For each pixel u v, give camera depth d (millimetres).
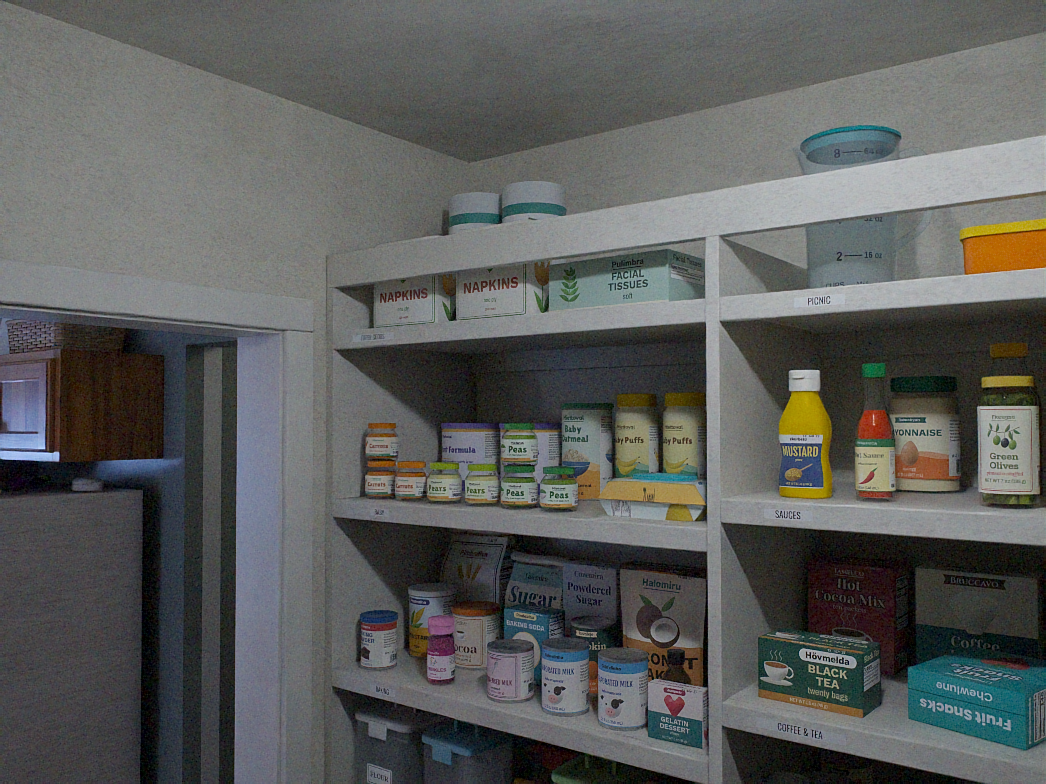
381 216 1746
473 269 1431
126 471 2781
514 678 1403
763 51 1368
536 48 1356
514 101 1582
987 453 1027
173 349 2639
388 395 1724
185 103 1414
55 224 1251
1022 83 1317
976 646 1204
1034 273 950
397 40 1327
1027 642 1168
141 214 1352
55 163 1252
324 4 1212
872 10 1232
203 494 2639
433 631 1498
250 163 1508
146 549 2705
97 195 1299
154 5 1214
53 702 2397
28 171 1223
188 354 2607
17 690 2326
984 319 1264
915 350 1379
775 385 1315
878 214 1051
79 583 2457
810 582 1346
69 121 1268
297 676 1551
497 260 1392
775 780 1181
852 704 1095
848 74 1460
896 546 1410
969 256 1028
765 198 1132
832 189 1081
